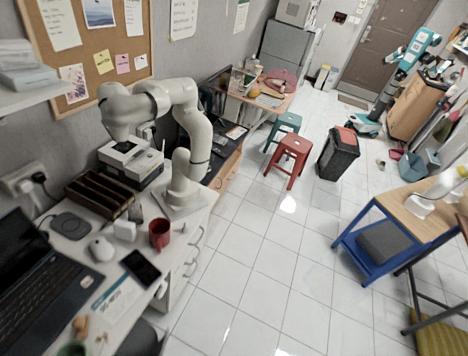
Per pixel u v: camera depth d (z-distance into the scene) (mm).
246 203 2232
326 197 2521
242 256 1834
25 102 568
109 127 695
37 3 681
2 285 717
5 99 553
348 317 1664
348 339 1561
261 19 2596
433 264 2161
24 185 808
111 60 993
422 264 2135
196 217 1094
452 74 3430
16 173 812
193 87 764
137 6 1001
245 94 2147
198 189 1110
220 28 1799
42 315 711
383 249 1839
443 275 2095
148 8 1064
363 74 4676
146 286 830
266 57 2931
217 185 1847
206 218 1312
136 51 1100
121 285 826
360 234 1930
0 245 696
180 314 1468
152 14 1115
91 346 696
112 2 893
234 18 1955
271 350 1430
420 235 1462
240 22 2100
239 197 2268
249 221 2088
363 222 2365
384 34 4219
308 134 3417
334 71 4533
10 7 639
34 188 915
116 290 812
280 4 2601
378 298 1813
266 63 2971
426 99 3354
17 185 800
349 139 2492
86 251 886
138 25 1042
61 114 879
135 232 927
